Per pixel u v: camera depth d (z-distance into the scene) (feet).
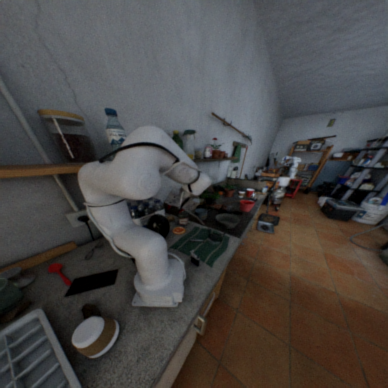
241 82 4.124
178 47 2.122
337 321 2.883
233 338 2.603
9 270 1.240
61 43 1.220
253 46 3.904
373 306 3.178
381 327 2.786
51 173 0.973
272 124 9.967
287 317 2.950
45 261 1.584
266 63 4.981
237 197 4.447
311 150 11.826
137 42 1.674
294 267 4.285
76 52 1.309
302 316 2.969
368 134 10.471
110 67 1.550
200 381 2.103
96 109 1.578
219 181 5.564
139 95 1.905
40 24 1.104
